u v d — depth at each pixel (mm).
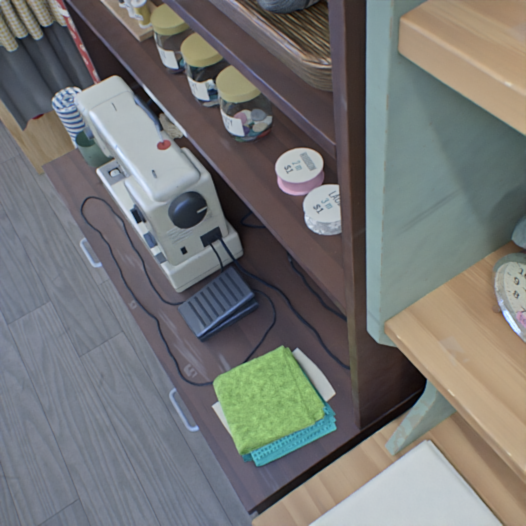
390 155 359
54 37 1966
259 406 1032
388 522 833
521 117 250
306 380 1050
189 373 1131
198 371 1130
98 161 1492
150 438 1903
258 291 1200
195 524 1731
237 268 1254
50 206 2591
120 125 1135
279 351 1082
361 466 902
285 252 1257
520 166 463
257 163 870
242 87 828
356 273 616
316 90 525
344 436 1012
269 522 879
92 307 2241
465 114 372
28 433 1988
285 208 811
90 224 1395
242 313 1165
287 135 893
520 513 834
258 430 1007
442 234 472
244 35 590
